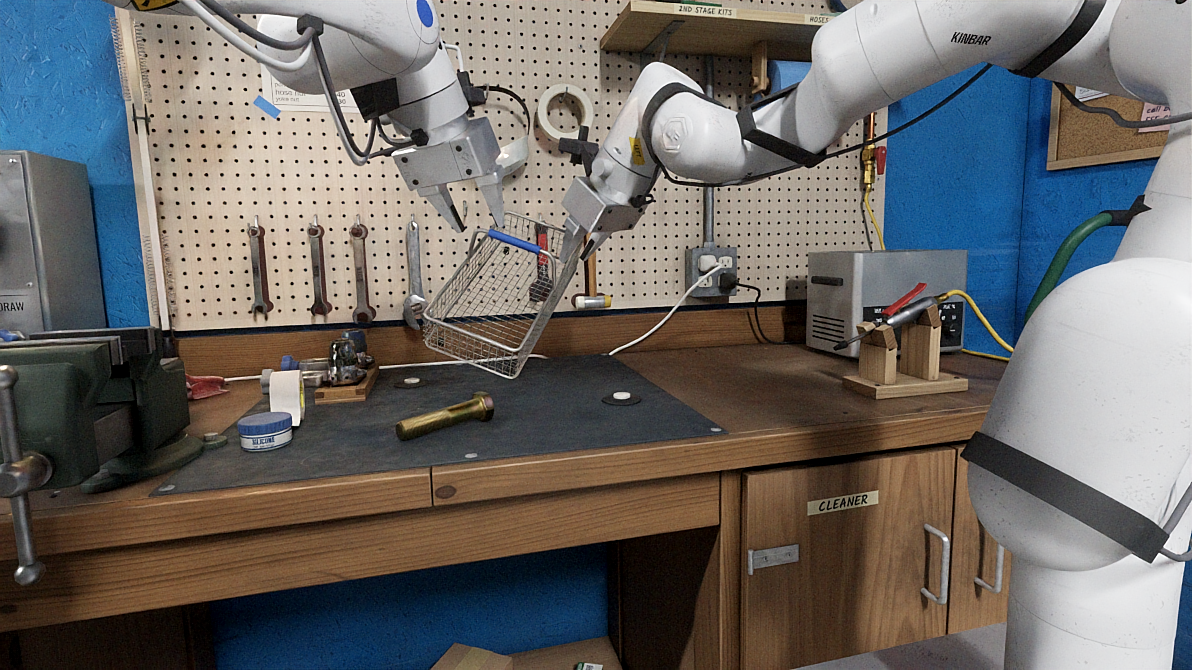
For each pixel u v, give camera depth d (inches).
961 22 16.07
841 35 18.12
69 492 23.71
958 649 24.28
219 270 42.56
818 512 30.53
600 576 53.90
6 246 34.16
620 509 28.62
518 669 50.31
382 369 45.75
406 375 43.42
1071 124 55.54
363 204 44.44
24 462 19.39
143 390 25.13
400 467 25.34
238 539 24.48
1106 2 17.10
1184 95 13.29
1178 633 49.57
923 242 58.55
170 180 41.18
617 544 49.94
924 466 31.93
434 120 21.21
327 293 44.52
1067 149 56.01
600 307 48.14
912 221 57.95
